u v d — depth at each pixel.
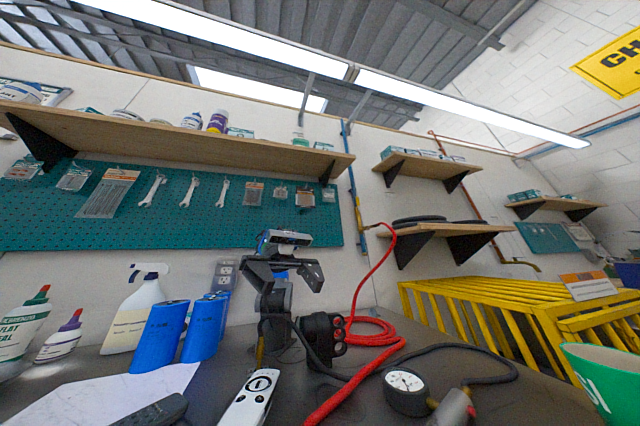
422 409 0.235
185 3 2.080
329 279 0.730
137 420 0.221
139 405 0.264
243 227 0.714
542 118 1.989
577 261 1.321
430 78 3.035
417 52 2.634
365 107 3.056
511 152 2.070
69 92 0.794
